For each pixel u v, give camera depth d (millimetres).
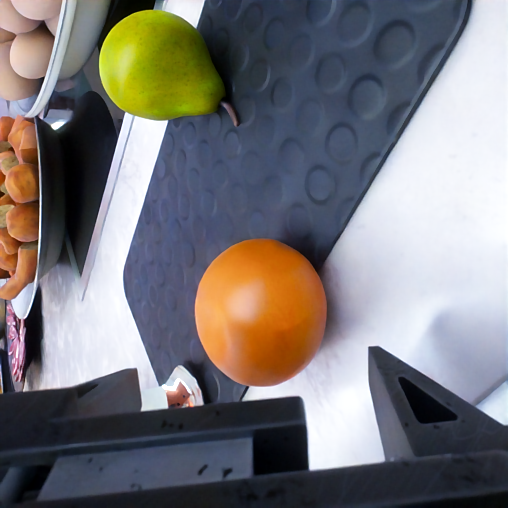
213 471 73
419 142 152
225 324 154
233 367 153
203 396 247
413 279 153
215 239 254
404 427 104
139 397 133
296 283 158
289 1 204
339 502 64
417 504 64
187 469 73
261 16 221
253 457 79
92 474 73
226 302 153
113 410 112
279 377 154
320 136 186
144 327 337
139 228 348
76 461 76
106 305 424
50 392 90
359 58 169
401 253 157
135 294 353
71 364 527
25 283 534
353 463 174
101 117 446
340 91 177
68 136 556
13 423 82
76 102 526
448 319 143
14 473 76
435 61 143
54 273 609
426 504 64
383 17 160
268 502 65
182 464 74
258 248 169
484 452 72
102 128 442
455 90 142
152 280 326
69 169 549
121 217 393
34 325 704
